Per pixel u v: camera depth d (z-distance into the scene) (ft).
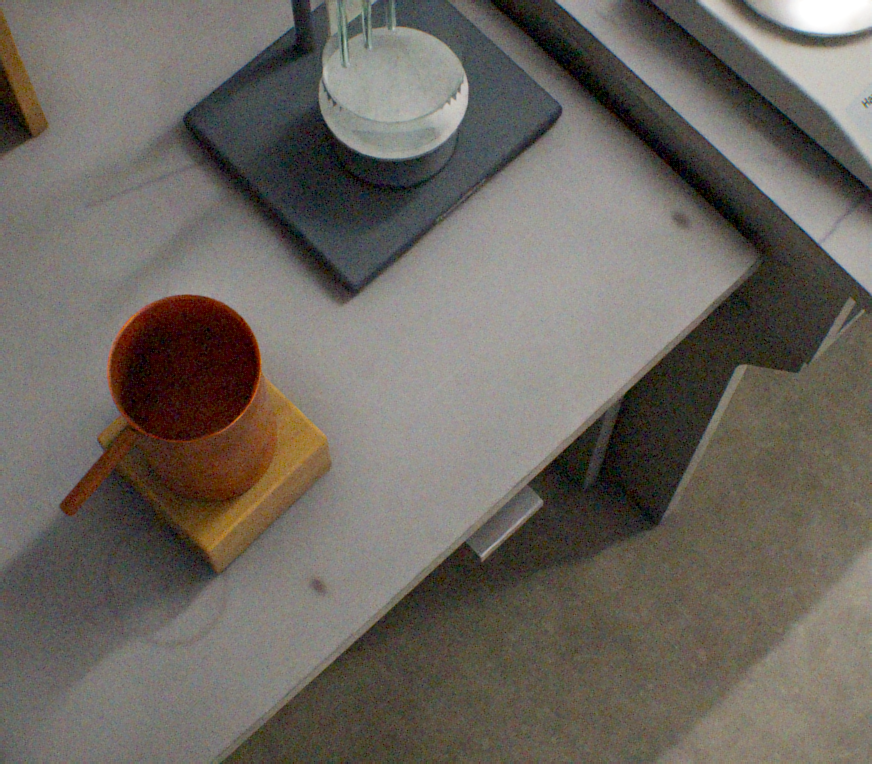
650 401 5.400
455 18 4.088
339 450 3.839
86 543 3.772
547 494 6.287
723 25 3.789
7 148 4.048
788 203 3.842
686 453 5.473
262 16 4.154
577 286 3.955
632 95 4.022
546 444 3.846
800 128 3.897
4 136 4.058
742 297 4.328
